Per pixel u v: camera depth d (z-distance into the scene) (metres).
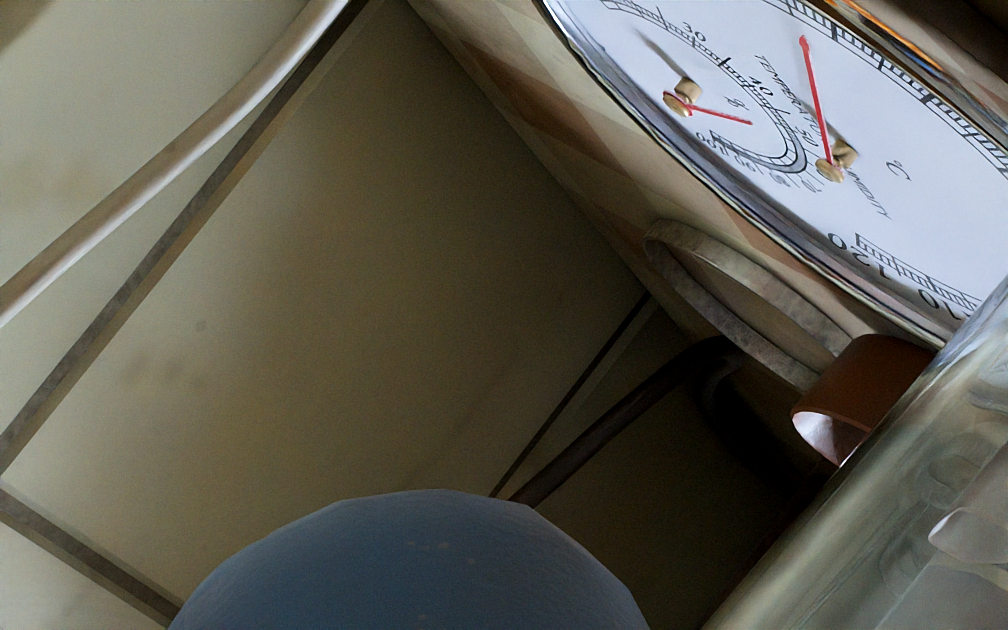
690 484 0.681
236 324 0.529
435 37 0.533
